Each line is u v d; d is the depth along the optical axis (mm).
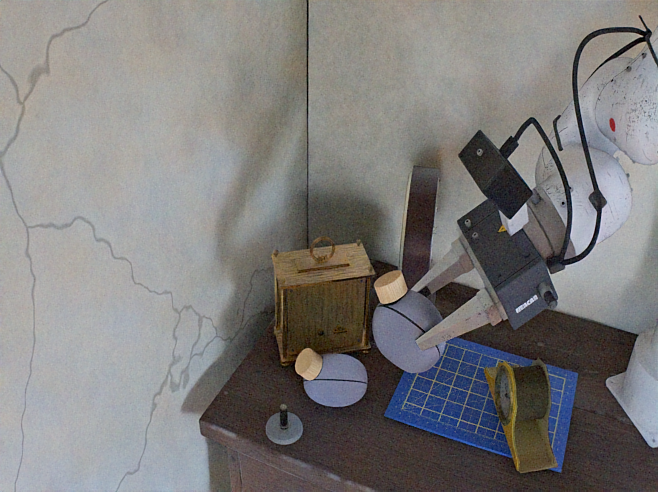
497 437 803
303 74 1016
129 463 765
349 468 773
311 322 894
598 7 795
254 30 846
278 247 1060
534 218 627
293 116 1013
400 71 961
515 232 633
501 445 792
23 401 570
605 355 927
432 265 1084
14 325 545
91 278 641
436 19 902
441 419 829
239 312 974
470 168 603
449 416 833
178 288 802
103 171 627
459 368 904
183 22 697
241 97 853
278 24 904
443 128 971
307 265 878
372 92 996
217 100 799
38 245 559
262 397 864
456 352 931
